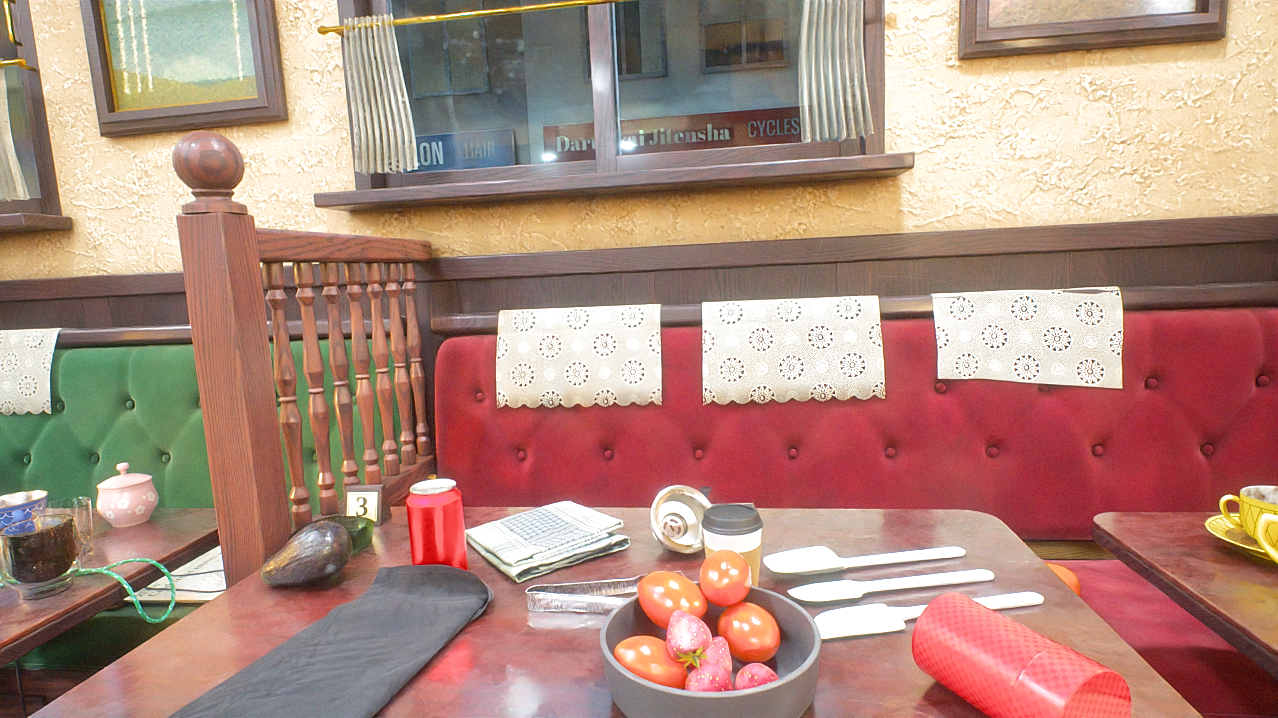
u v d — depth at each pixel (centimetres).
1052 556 148.3
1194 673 98.0
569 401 151.8
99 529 111.0
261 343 101.1
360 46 160.1
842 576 82.2
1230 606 71.3
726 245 151.5
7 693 127.7
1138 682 59.6
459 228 161.5
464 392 154.2
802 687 54.0
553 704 60.5
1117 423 134.2
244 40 161.0
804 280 151.5
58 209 175.6
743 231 152.5
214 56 162.6
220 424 98.3
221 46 162.0
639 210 155.1
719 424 145.2
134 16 164.0
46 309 179.4
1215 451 133.2
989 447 139.5
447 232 162.1
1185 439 132.2
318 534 84.3
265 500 101.0
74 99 170.7
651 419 146.9
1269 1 132.6
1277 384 131.1
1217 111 136.4
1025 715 49.7
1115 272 142.5
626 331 148.6
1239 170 137.3
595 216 156.6
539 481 151.0
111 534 108.4
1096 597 118.0
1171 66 136.4
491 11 147.5
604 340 149.8
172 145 168.8
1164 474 132.7
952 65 141.9
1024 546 88.0
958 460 137.7
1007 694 51.2
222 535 100.8
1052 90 140.0
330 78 160.8
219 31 161.6
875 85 144.5
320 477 120.8
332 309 124.5
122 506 110.0
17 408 169.1
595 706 59.9
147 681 67.1
